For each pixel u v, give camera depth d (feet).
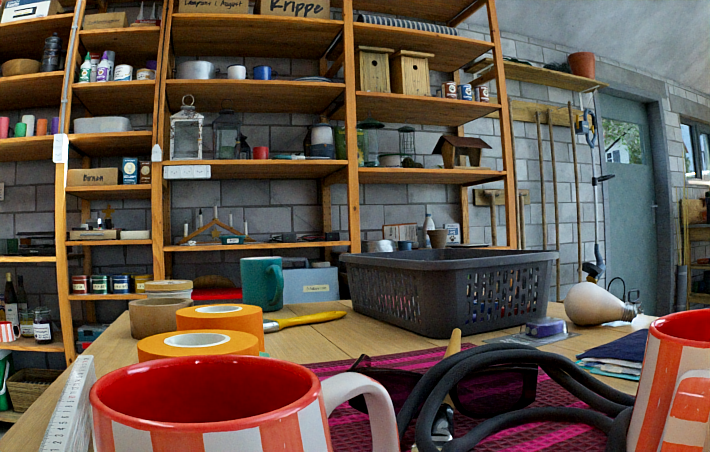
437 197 9.190
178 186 7.648
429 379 0.963
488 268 1.929
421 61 7.590
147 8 7.494
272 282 2.757
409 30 7.256
